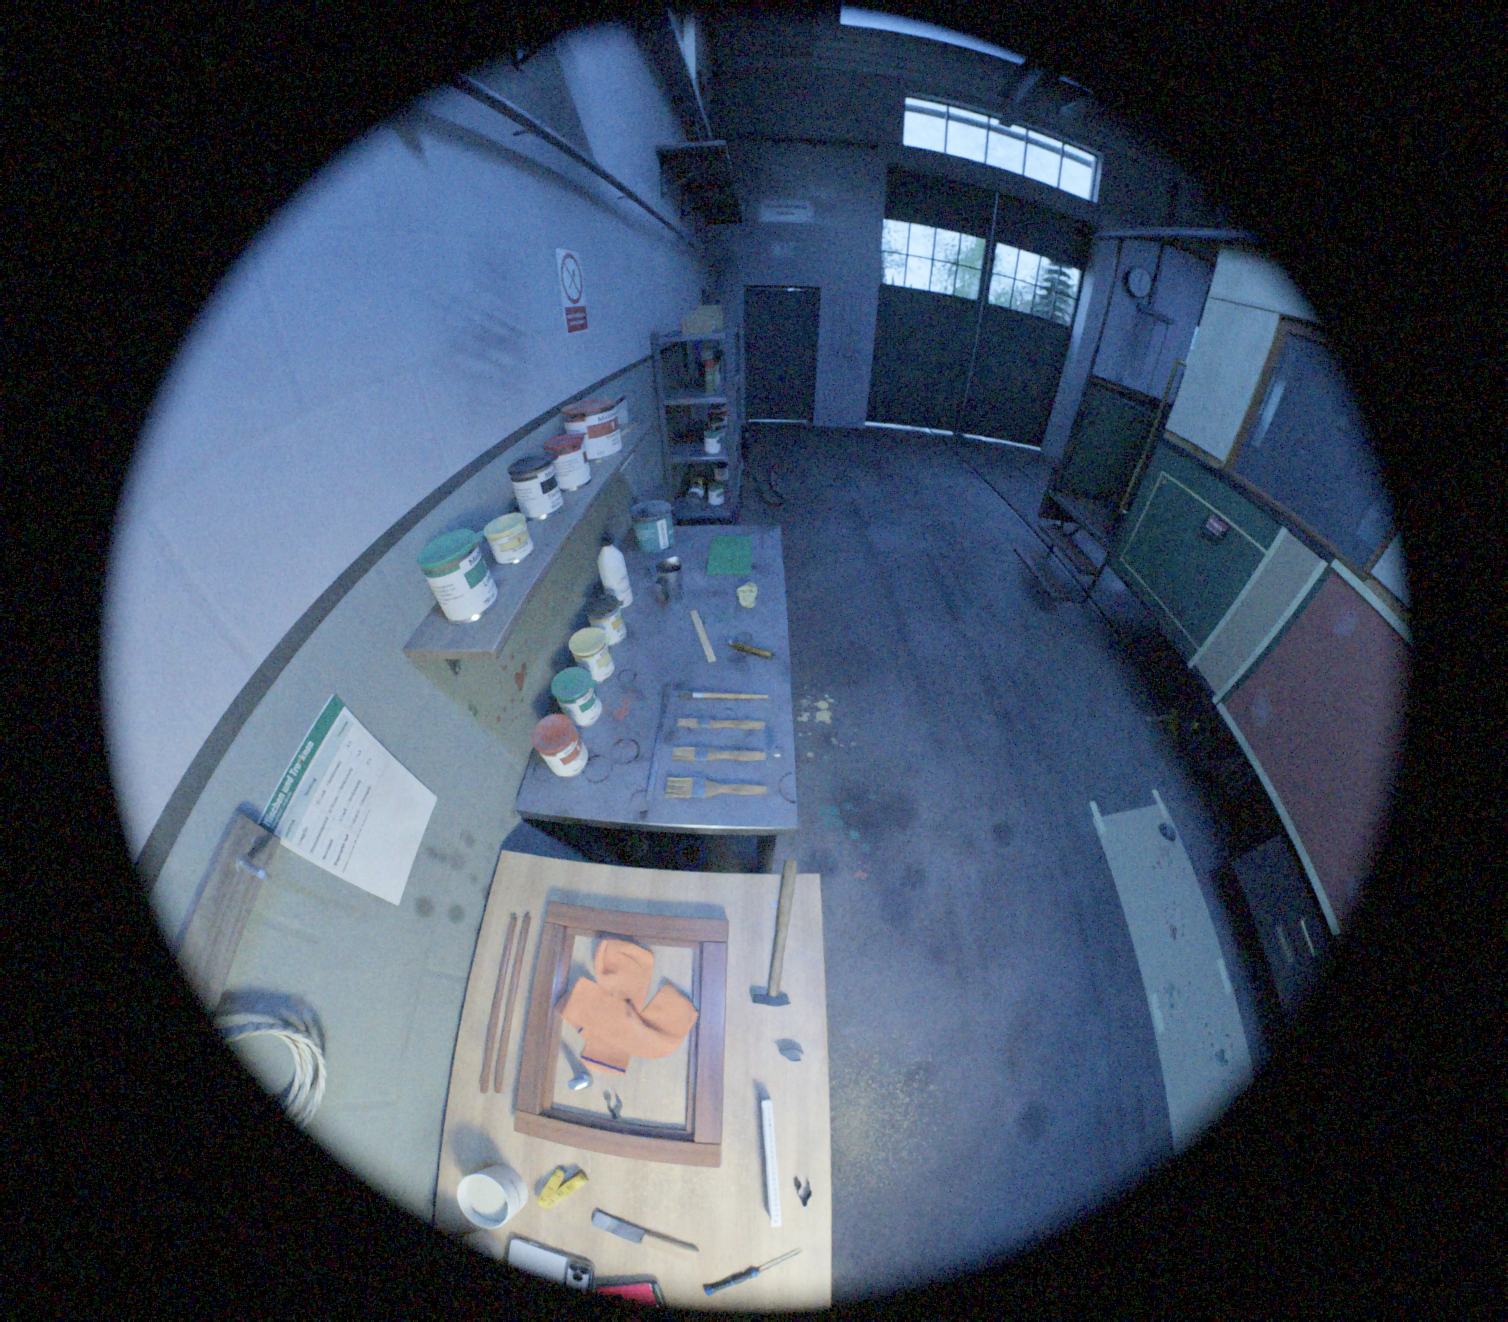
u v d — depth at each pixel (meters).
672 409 2.545
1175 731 1.947
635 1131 0.426
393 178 0.274
